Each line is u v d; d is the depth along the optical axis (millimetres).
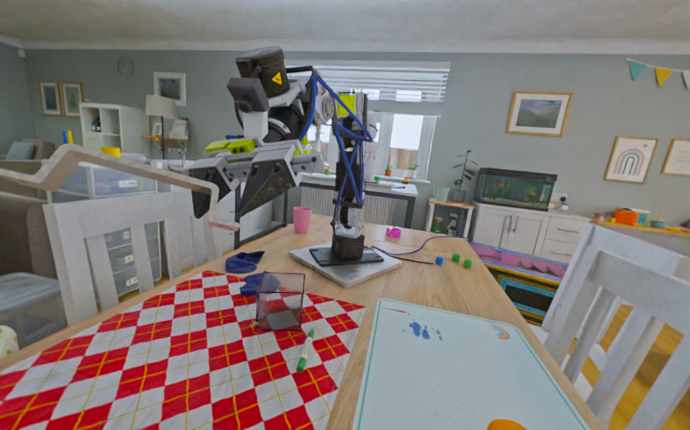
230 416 302
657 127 2427
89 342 387
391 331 485
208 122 3592
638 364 663
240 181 343
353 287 644
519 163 2755
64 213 495
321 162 290
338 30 2704
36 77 4230
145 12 2758
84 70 3963
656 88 2380
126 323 435
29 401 294
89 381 326
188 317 466
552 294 1657
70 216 504
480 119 2773
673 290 436
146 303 493
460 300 636
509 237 2513
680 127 2387
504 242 2532
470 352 451
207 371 359
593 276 595
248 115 318
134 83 3780
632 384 1436
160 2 2527
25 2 2819
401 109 2850
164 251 2045
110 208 580
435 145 2927
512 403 358
